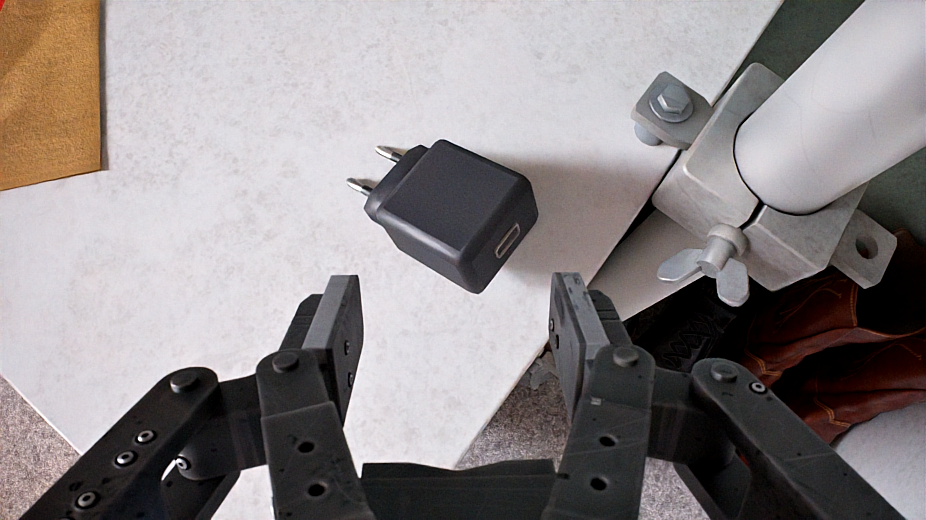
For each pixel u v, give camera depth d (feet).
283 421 0.301
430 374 0.732
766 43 1.728
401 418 0.714
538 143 0.837
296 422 0.301
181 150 0.792
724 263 0.713
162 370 0.707
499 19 0.894
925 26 0.421
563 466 0.274
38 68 0.809
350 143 0.814
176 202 0.770
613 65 0.886
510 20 0.895
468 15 0.892
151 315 0.725
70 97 0.798
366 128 0.823
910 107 0.475
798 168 0.622
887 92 0.481
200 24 0.853
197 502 0.349
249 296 0.742
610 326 0.447
